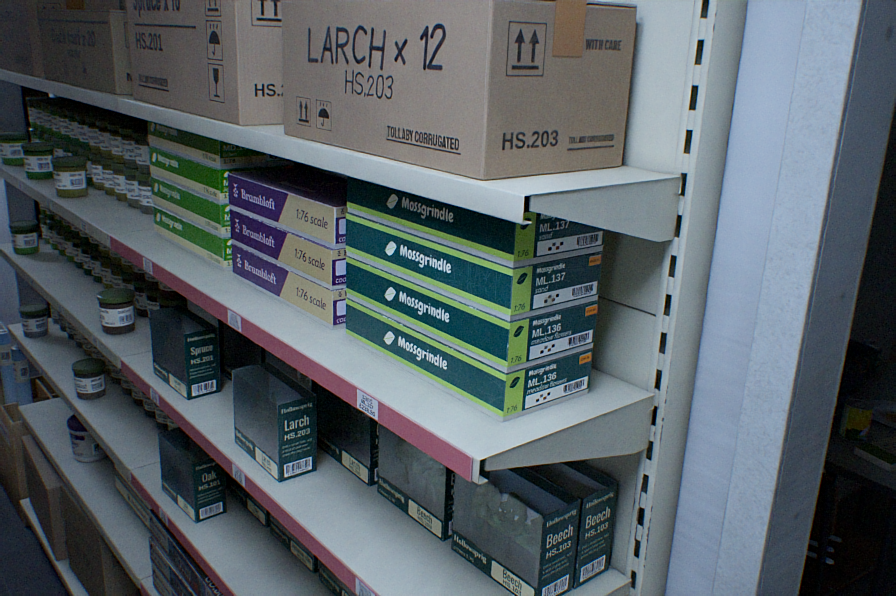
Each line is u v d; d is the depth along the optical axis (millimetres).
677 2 946
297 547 1609
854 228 957
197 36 1360
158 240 1708
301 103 1148
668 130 983
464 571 1146
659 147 997
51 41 2025
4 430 3035
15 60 2320
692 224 984
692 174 963
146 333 1977
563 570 1090
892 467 2172
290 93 1168
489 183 871
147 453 1990
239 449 1452
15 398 3205
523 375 961
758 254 982
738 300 1013
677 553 1153
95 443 2517
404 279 1069
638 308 1063
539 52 885
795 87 900
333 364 1110
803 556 1118
